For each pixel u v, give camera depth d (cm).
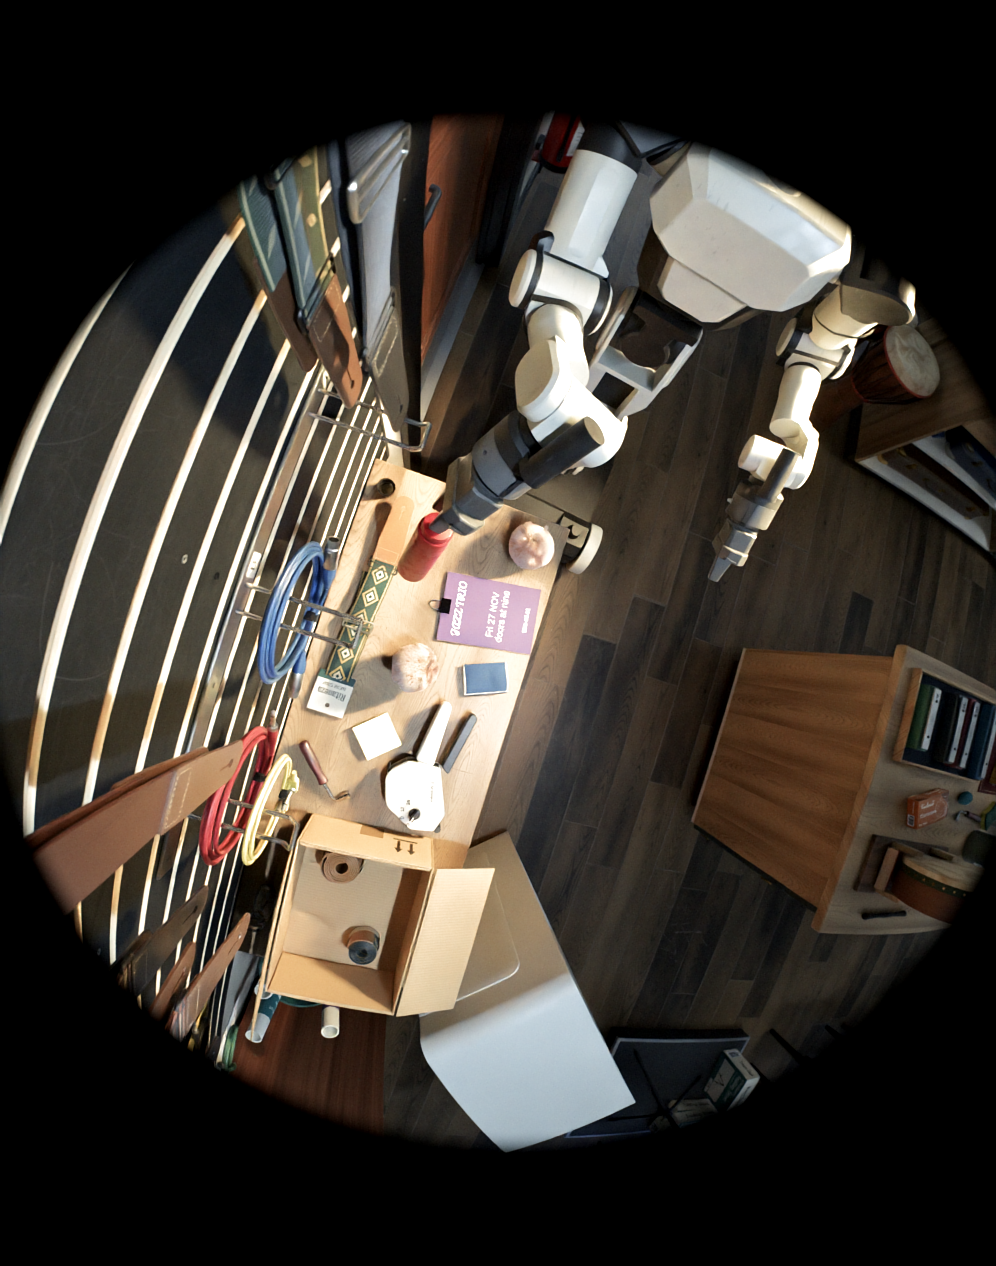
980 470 174.6
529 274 56.0
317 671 92.5
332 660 91.9
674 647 194.7
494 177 134.3
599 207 52.8
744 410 201.4
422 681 87.9
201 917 67.6
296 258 24.8
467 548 98.1
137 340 22.1
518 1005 94.7
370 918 94.1
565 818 186.0
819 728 141.2
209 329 28.3
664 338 81.4
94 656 28.1
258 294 34.3
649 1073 186.8
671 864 195.3
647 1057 186.3
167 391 26.8
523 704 182.5
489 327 179.2
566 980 97.0
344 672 92.4
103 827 21.7
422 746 93.1
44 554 21.1
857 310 58.5
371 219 20.1
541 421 48.6
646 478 192.0
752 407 202.2
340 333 36.2
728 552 87.2
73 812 19.7
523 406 47.8
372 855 82.5
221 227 23.9
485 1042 91.4
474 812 98.7
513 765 181.9
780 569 204.8
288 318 29.8
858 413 207.9
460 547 97.8
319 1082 117.1
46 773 25.1
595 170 49.5
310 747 90.4
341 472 74.4
